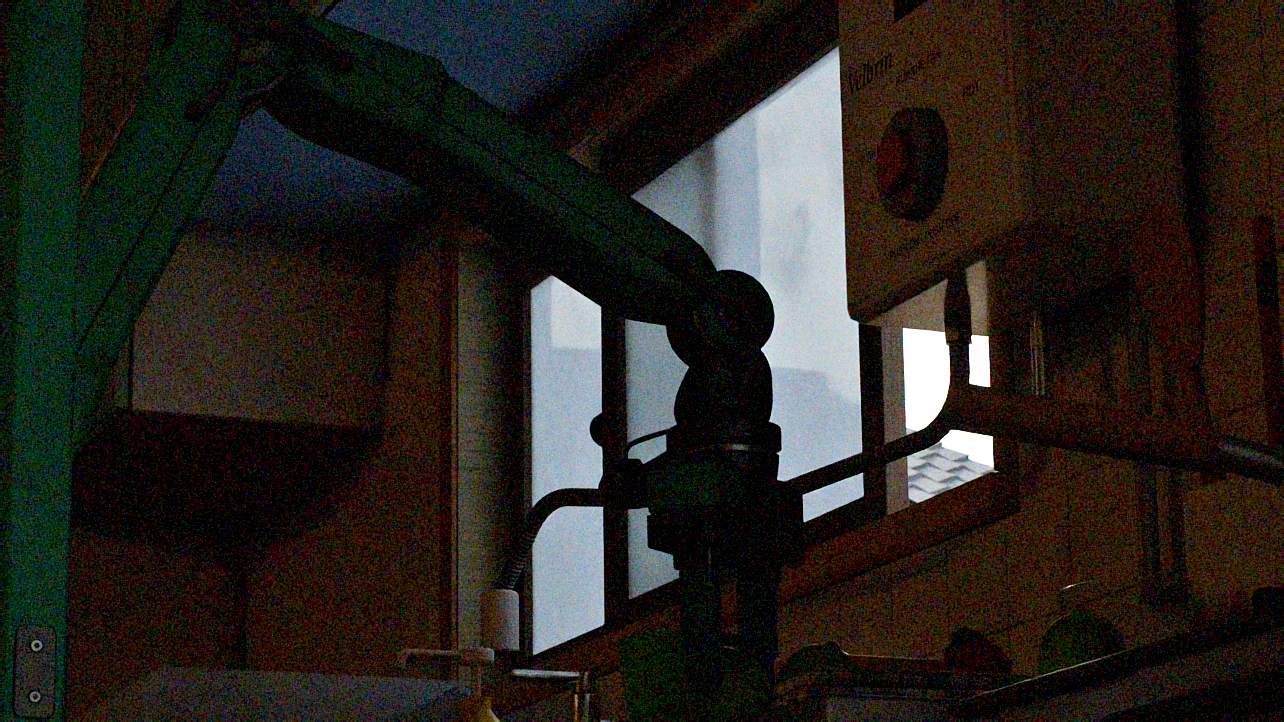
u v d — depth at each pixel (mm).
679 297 1964
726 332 1974
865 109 2688
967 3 2538
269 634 4753
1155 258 2037
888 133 2601
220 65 1873
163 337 4233
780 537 1938
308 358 4305
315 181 4104
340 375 4317
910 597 2898
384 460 4303
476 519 4053
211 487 4652
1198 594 1995
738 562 2009
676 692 2049
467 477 4061
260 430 4317
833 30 3241
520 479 4045
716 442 1957
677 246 1968
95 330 1808
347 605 4424
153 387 4212
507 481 4081
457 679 3995
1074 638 1845
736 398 1963
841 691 1795
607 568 3667
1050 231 2448
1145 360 2518
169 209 1841
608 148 3759
